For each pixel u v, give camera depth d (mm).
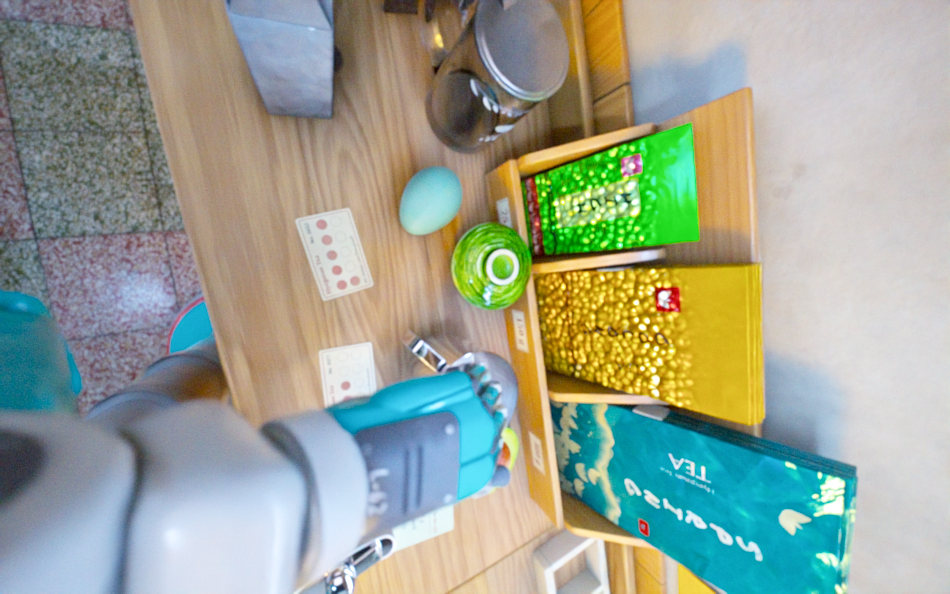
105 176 866
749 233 230
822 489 207
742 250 236
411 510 97
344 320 320
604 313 316
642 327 288
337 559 76
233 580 53
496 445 127
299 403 308
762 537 242
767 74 232
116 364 904
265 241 287
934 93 168
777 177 240
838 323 225
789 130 228
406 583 368
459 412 116
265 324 291
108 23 842
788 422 265
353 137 312
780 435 272
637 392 305
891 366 204
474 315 382
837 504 202
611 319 311
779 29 220
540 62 242
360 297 326
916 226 184
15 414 55
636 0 307
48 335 104
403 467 95
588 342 339
